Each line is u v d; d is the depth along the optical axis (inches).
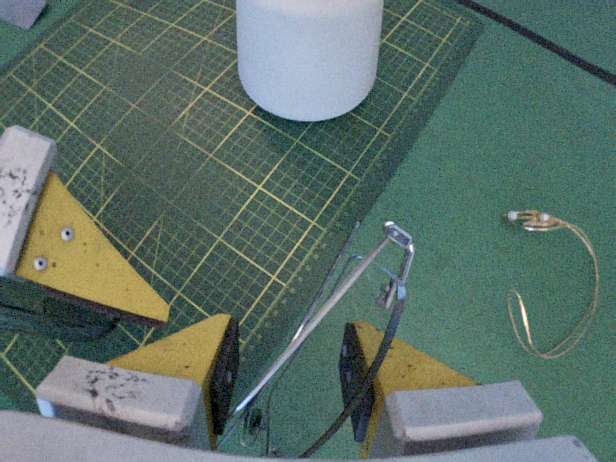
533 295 10.44
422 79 12.71
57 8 14.30
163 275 10.32
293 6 7.10
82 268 2.55
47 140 2.35
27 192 2.19
